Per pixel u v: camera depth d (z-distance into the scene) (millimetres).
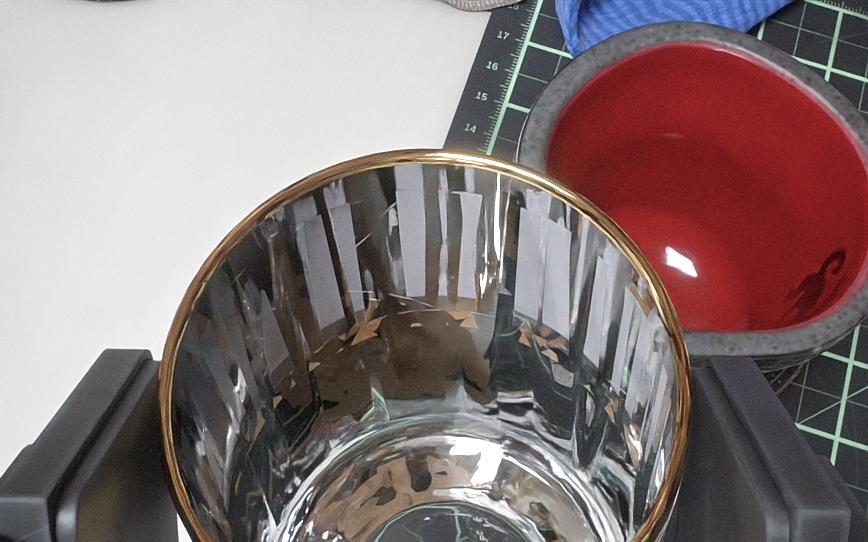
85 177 376
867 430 354
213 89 391
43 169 376
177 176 378
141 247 368
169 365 134
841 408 356
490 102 391
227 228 372
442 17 407
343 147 385
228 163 381
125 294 361
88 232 369
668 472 128
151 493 136
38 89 387
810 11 412
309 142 385
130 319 358
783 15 411
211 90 391
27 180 374
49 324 356
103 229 369
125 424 125
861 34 409
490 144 385
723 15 388
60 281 362
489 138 386
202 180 378
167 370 134
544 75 396
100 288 362
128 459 126
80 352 353
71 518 108
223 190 377
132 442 128
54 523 108
